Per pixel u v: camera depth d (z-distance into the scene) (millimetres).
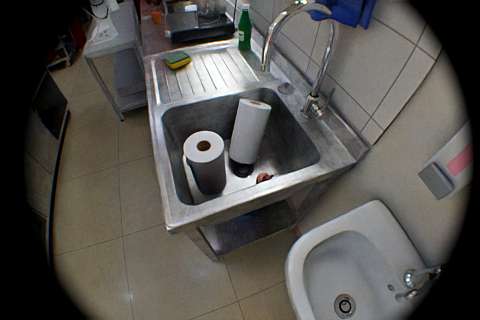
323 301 505
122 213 1319
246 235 1084
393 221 498
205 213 478
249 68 853
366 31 421
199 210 483
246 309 1039
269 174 827
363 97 495
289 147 773
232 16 1159
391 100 422
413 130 400
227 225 1111
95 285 1047
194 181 797
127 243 1209
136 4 1929
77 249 1156
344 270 549
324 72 544
